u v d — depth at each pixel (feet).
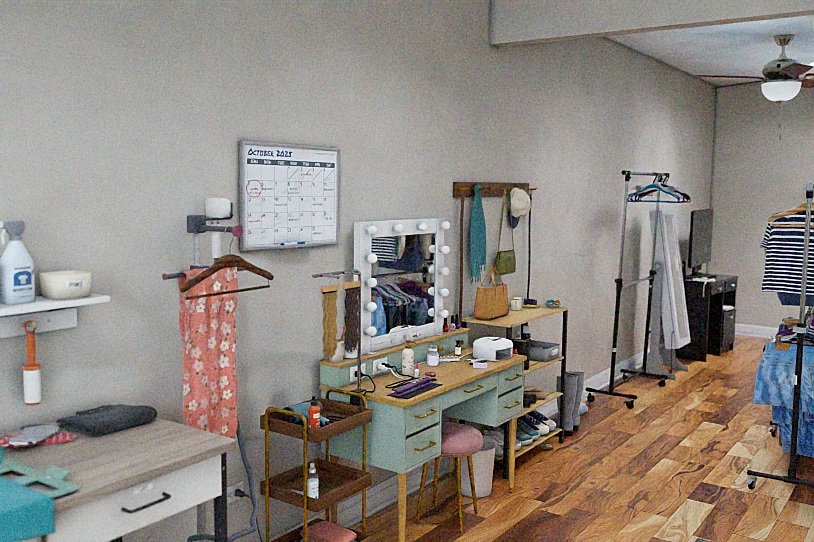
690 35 19.867
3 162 7.754
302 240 11.309
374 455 11.279
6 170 7.784
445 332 14.145
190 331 9.127
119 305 8.947
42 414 8.270
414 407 11.132
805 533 12.568
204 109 9.756
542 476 14.907
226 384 9.629
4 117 7.732
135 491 6.893
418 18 13.386
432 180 14.079
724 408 19.670
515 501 13.708
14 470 6.780
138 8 8.889
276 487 10.455
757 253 29.097
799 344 13.792
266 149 10.600
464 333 14.437
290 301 11.262
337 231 11.906
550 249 18.389
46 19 8.016
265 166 10.606
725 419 18.732
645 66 22.924
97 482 6.627
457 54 14.481
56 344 8.346
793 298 16.023
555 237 18.573
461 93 14.687
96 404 8.790
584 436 17.329
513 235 16.803
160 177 9.288
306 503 10.108
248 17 10.247
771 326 29.010
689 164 27.311
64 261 8.357
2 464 6.903
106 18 8.569
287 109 10.950
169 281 9.497
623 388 21.513
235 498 10.612
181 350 9.716
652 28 13.713
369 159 12.541
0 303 7.570
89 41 8.423
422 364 13.153
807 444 14.809
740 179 29.242
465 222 15.124
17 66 7.804
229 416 9.663
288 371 11.326
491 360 13.450
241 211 10.317
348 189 12.161
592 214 20.360
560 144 18.451
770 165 28.616
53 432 7.733
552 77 17.852
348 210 12.195
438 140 14.152
